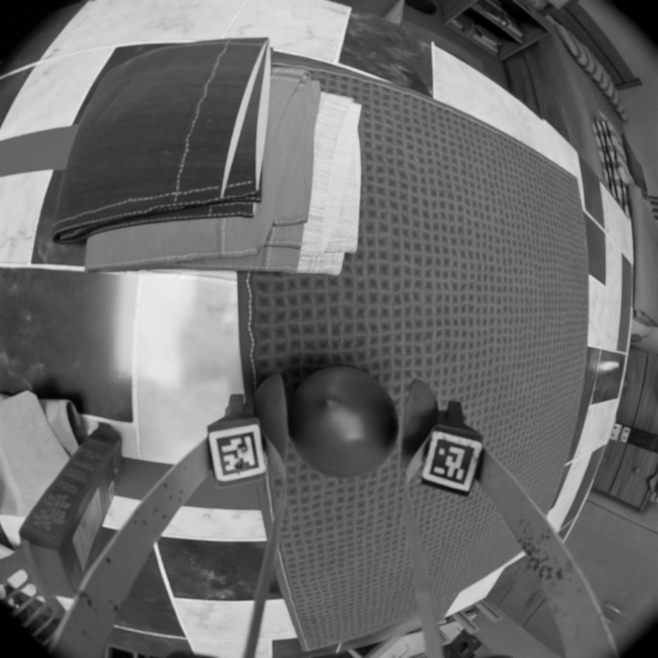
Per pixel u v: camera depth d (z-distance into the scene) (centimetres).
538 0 57.3
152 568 15.9
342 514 20.4
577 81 78.7
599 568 74.3
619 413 103.0
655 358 86.6
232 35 13.6
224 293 16.5
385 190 18.8
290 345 17.8
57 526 5.8
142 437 15.5
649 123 84.6
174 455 16.3
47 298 12.4
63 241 11.5
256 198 13.2
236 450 9.7
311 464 13.4
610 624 45.8
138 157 10.6
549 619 83.2
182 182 11.4
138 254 12.3
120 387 14.8
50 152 10.7
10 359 11.4
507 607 114.7
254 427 10.2
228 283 16.5
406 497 7.3
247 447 9.8
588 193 29.9
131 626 14.8
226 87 11.2
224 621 18.3
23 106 8.1
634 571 53.9
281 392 12.1
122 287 14.3
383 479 21.2
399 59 18.3
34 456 10.4
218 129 11.5
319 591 20.9
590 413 34.8
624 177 73.1
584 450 36.3
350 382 13.3
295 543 19.4
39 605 9.9
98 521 9.4
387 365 20.2
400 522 22.6
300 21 15.0
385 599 24.0
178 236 12.7
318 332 18.3
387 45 17.8
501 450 26.0
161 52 9.5
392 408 13.9
